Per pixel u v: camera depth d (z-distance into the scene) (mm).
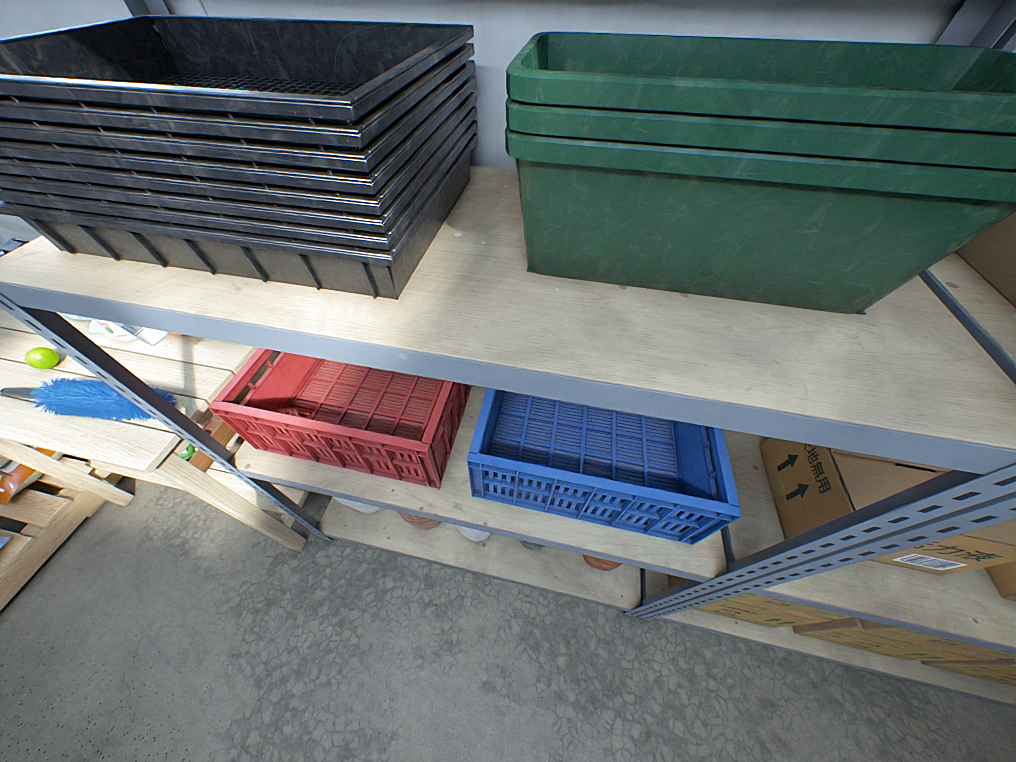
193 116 291
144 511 1474
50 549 1348
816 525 703
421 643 1198
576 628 1223
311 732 1064
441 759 1029
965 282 440
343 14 560
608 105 283
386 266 378
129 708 1098
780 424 334
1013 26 405
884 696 1113
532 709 1095
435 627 1226
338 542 1398
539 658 1173
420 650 1186
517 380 369
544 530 794
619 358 362
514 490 785
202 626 1228
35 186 386
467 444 928
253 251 403
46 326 534
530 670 1153
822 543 498
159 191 365
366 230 338
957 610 699
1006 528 608
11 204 424
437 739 1055
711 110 272
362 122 281
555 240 401
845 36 468
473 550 1287
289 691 1122
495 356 363
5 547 1269
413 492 848
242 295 426
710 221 345
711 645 1194
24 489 1403
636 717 1084
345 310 408
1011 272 417
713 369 352
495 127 634
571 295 425
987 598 711
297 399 1015
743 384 340
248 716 1086
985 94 238
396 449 728
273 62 548
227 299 421
